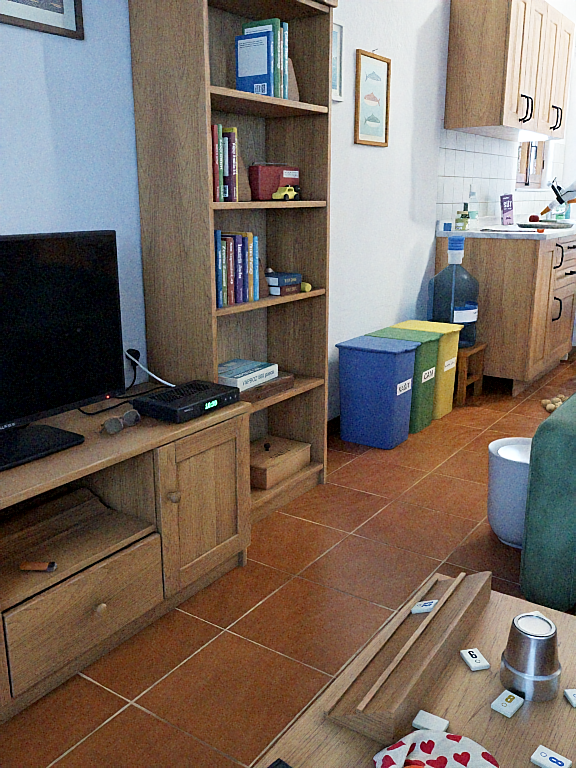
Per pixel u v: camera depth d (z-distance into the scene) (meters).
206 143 1.959
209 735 1.496
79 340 1.749
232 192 2.118
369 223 3.385
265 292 2.356
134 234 2.173
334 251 3.157
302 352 2.705
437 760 0.860
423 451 3.141
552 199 5.902
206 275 2.059
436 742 0.890
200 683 1.654
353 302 3.366
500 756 0.878
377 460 3.035
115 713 1.560
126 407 2.003
